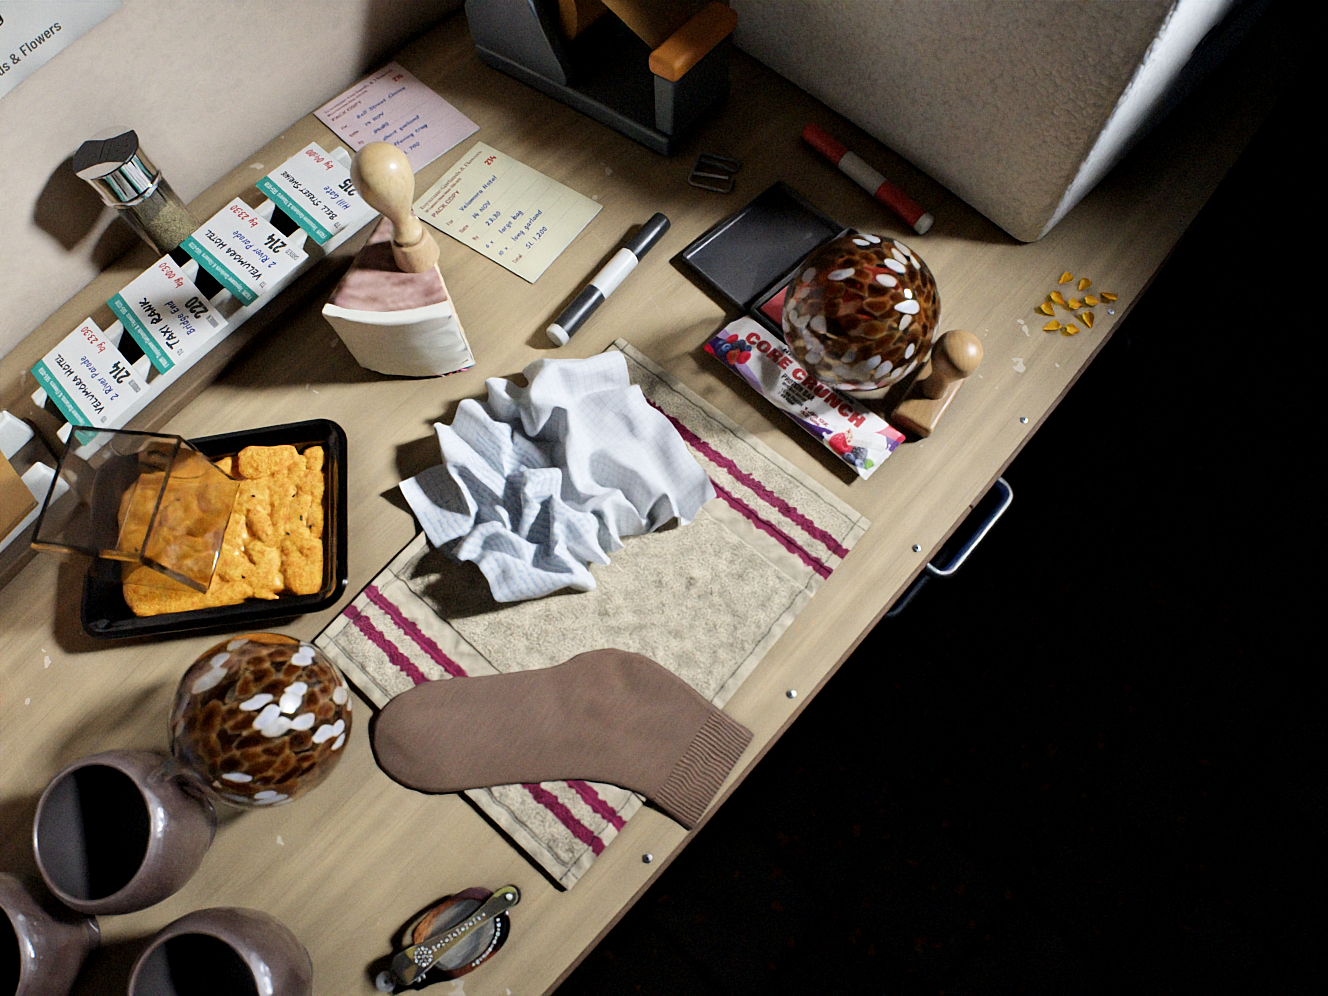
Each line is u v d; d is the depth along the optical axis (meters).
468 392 0.537
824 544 0.491
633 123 0.596
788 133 0.617
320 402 0.536
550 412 0.493
